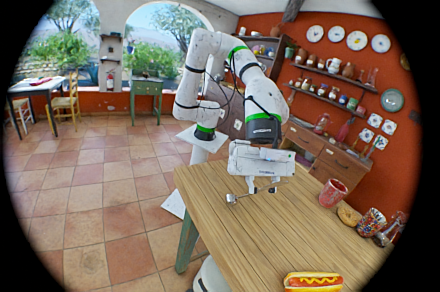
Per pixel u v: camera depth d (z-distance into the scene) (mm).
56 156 1420
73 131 1921
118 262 816
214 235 336
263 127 371
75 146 1669
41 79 1477
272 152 328
